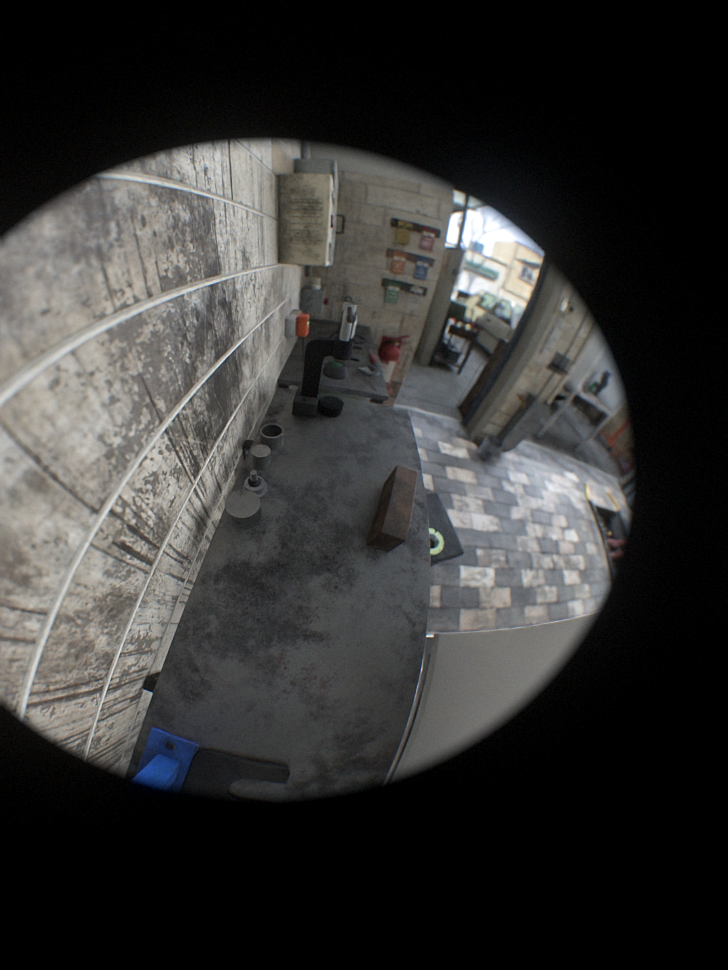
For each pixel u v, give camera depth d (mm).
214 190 157
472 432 1809
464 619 927
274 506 484
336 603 360
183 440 321
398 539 357
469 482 1522
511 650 148
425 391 2301
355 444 589
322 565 405
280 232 419
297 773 156
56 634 133
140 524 258
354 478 523
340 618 342
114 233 101
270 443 559
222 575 397
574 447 1794
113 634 212
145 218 114
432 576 1123
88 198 60
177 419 294
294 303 843
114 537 215
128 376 190
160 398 248
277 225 396
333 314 1322
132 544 247
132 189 81
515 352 1149
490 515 1330
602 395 1183
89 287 113
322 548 426
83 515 172
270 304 541
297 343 1068
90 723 134
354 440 598
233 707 247
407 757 155
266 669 292
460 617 940
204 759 169
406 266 909
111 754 142
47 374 113
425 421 1964
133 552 250
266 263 422
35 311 85
